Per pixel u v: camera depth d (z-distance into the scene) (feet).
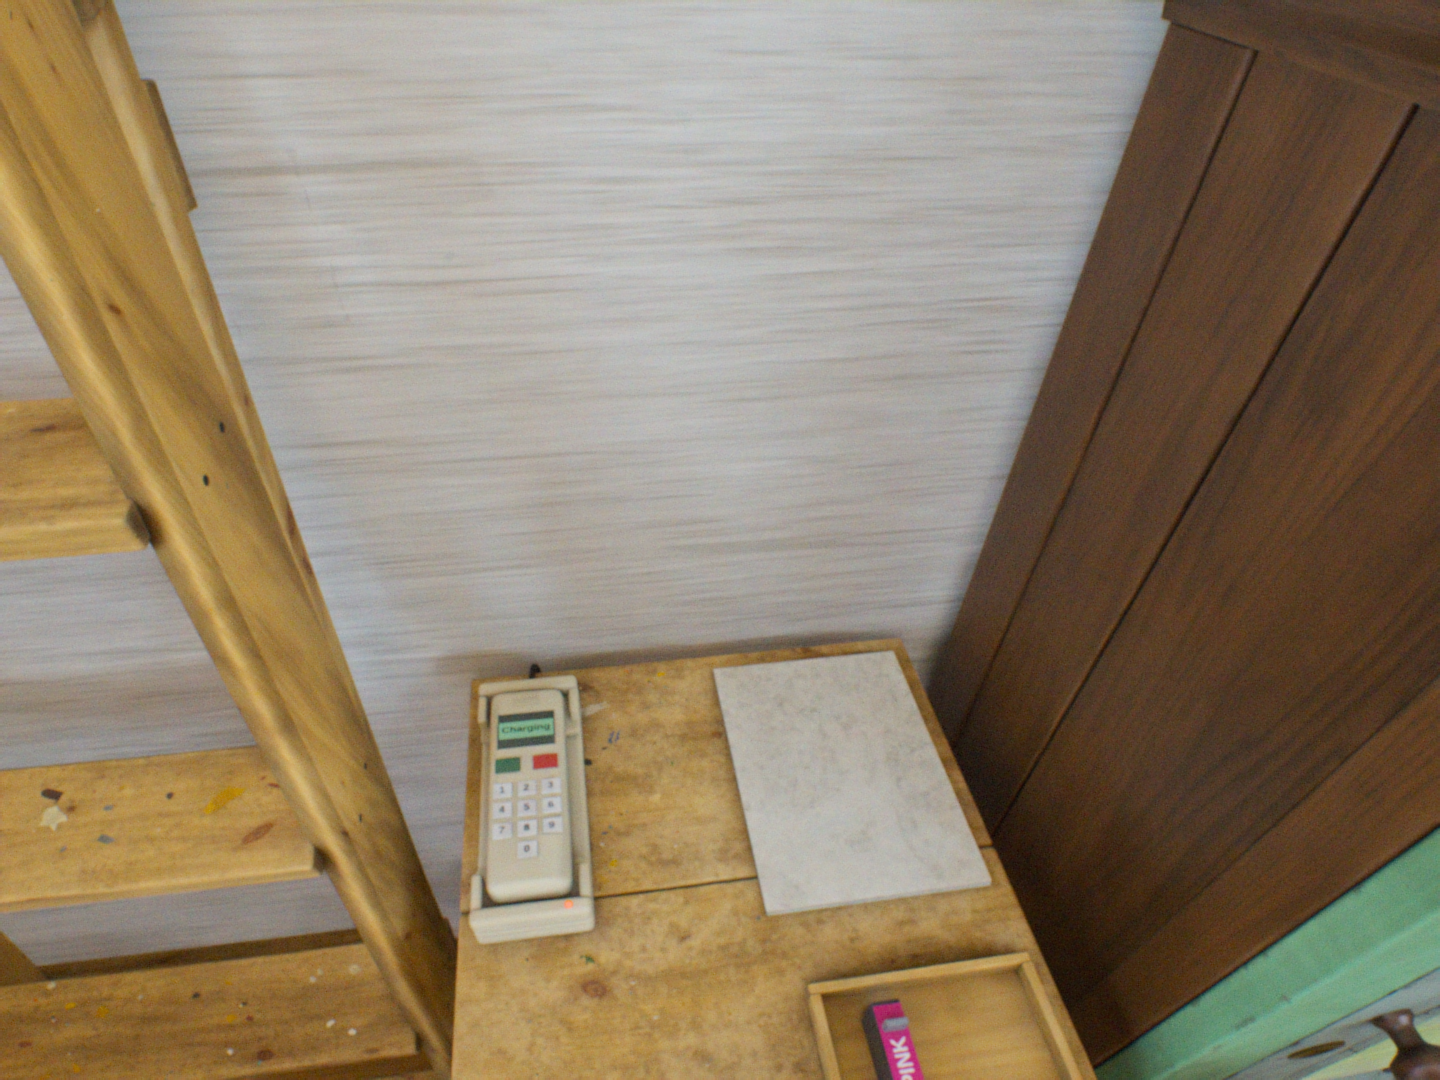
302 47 1.238
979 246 1.627
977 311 1.732
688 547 2.115
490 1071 1.528
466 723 2.527
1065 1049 1.503
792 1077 1.527
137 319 1.043
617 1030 1.584
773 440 1.905
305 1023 2.034
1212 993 1.398
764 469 1.964
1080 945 1.834
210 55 1.229
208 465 1.189
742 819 1.923
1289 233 1.114
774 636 2.428
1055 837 1.901
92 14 1.035
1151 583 1.483
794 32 1.314
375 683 2.333
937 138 1.465
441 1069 2.166
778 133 1.423
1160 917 1.543
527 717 1.954
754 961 1.684
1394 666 1.030
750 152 1.440
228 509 1.235
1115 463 1.546
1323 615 1.127
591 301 1.599
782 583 2.265
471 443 1.797
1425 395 0.957
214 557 1.177
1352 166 1.012
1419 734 0.990
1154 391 1.418
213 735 2.402
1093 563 1.648
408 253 1.484
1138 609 1.527
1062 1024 1.599
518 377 1.696
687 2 1.265
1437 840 0.979
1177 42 1.262
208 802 1.613
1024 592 1.938
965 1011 1.597
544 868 1.677
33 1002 2.039
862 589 2.330
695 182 1.464
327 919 3.363
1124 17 1.363
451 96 1.314
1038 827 1.976
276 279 1.485
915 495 2.093
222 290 1.485
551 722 1.943
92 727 2.301
